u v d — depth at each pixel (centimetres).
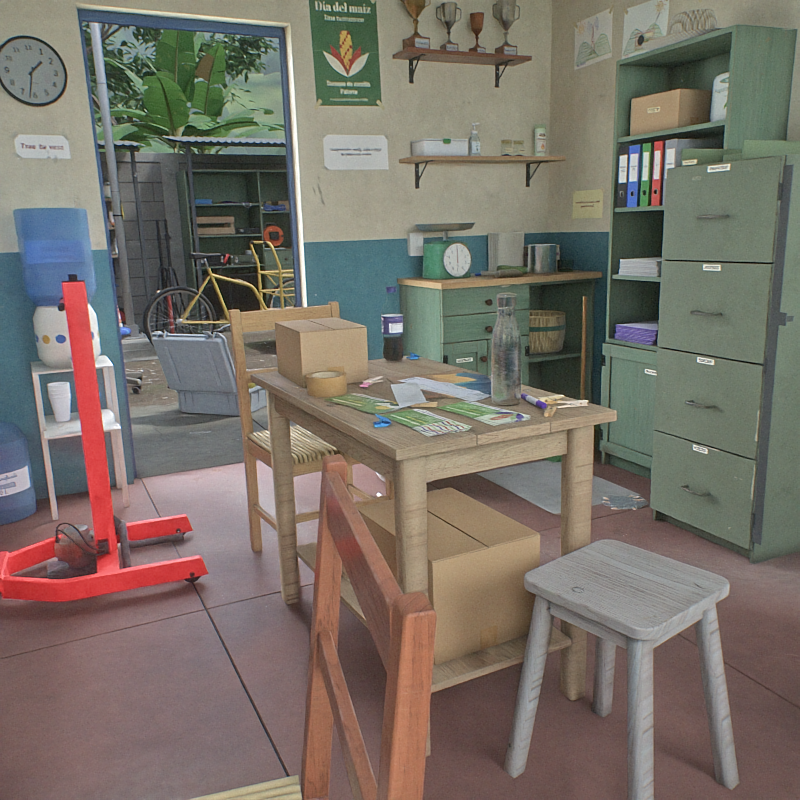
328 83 368.5
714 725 159.4
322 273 385.1
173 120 1041.9
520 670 204.1
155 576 254.5
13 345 332.5
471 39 395.5
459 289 367.6
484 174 413.5
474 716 185.9
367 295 397.8
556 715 185.5
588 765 168.6
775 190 234.7
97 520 263.6
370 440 159.6
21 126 318.7
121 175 860.5
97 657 217.4
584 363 383.2
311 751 99.4
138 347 715.4
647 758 141.4
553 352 410.7
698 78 330.9
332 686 84.7
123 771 171.7
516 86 411.6
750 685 195.6
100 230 338.4
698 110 318.1
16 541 301.5
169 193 884.6
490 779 165.2
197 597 250.2
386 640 61.2
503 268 403.2
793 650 210.6
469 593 177.8
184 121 1044.5
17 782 170.0
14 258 326.4
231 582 259.9
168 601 248.3
